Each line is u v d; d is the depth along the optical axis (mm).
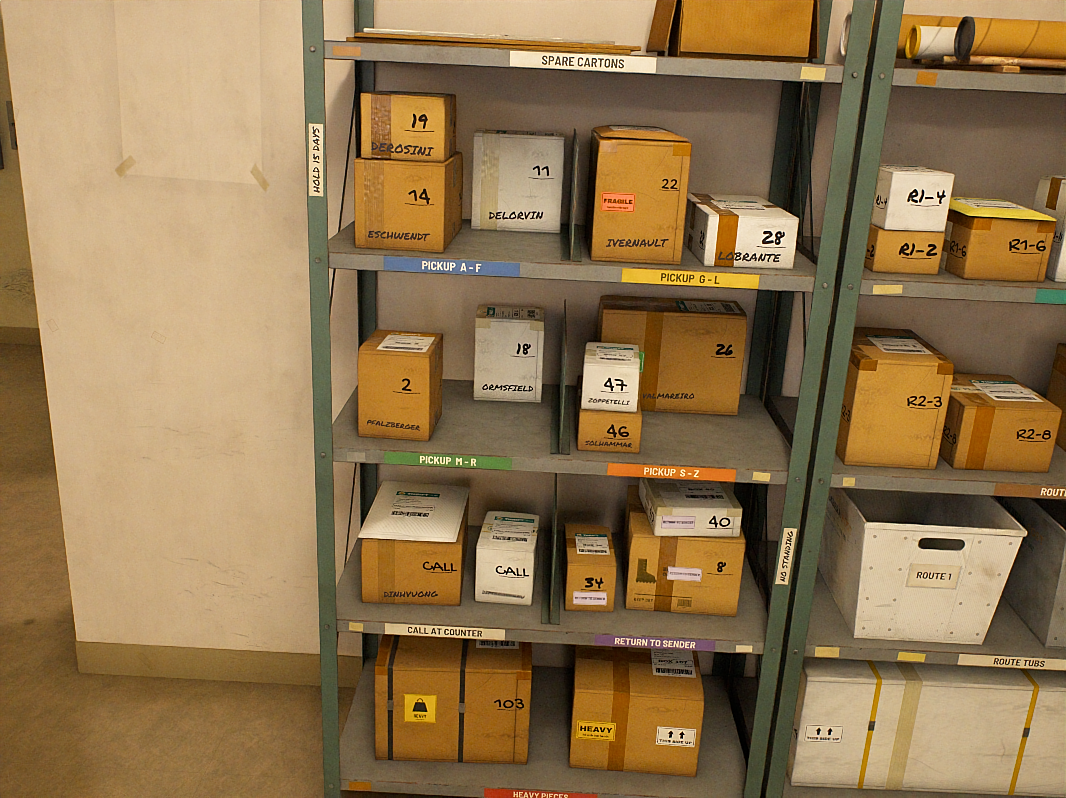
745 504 2570
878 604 2129
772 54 1818
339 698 2742
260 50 2256
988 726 2267
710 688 2678
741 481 2016
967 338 2428
